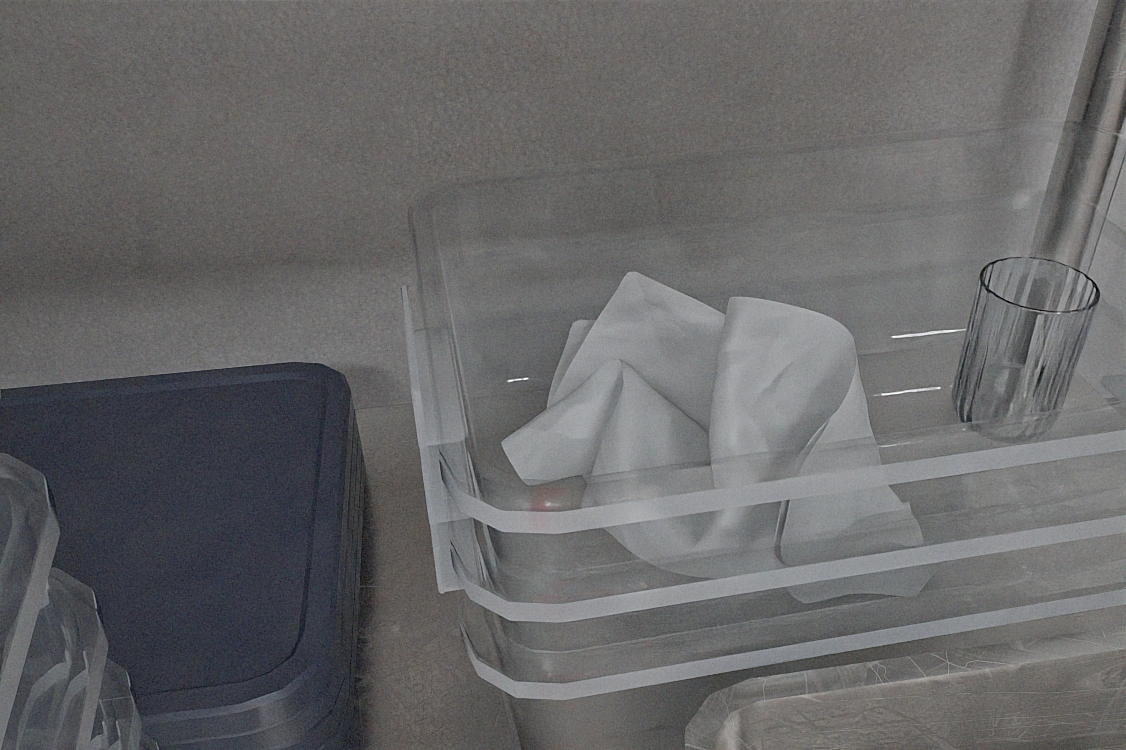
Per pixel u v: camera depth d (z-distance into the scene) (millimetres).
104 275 786
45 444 698
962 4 767
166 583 587
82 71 698
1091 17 789
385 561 698
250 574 592
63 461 682
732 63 766
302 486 655
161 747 519
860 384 509
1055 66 808
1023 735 453
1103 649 437
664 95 772
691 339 620
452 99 748
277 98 729
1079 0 780
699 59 760
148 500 647
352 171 768
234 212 773
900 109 809
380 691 608
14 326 799
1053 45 798
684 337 620
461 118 758
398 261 817
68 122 716
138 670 536
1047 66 807
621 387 573
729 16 745
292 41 708
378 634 645
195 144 739
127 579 591
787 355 509
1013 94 817
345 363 865
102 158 734
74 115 714
